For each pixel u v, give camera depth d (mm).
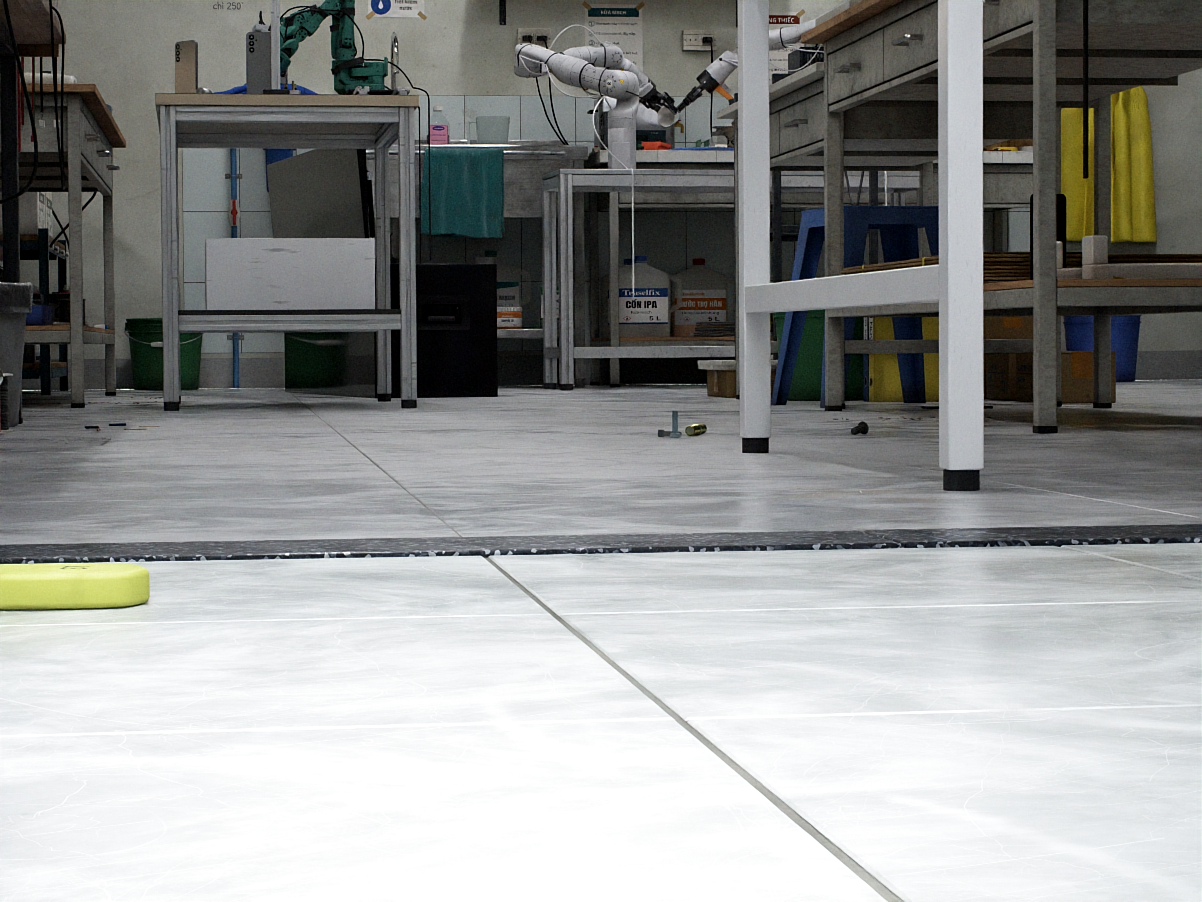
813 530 2020
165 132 6056
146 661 1202
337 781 866
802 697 1064
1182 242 9882
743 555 1784
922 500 2397
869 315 5284
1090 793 832
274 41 6107
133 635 1312
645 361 9623
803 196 9095
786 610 1413
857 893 684
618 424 4782
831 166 5599
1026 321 6739
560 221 8462
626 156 8618
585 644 1259
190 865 727
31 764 905
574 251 9032
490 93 9515
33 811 813
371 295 6279
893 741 945
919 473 2894
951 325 2536
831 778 865
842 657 1199
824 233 6184
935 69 4741
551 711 1027
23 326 4906
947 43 2528
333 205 7662
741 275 3471
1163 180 9864
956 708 1029
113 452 3648
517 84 9527
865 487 2620
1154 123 9852
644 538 1894
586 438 4069
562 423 4868
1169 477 2771
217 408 6287
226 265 6225
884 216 5940
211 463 3274
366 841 760
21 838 769
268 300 6243
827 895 682
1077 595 1485
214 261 6221
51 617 1404
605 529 2048
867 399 6500
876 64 5165
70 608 1443
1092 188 9762
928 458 3275
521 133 9533
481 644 1261
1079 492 2507
